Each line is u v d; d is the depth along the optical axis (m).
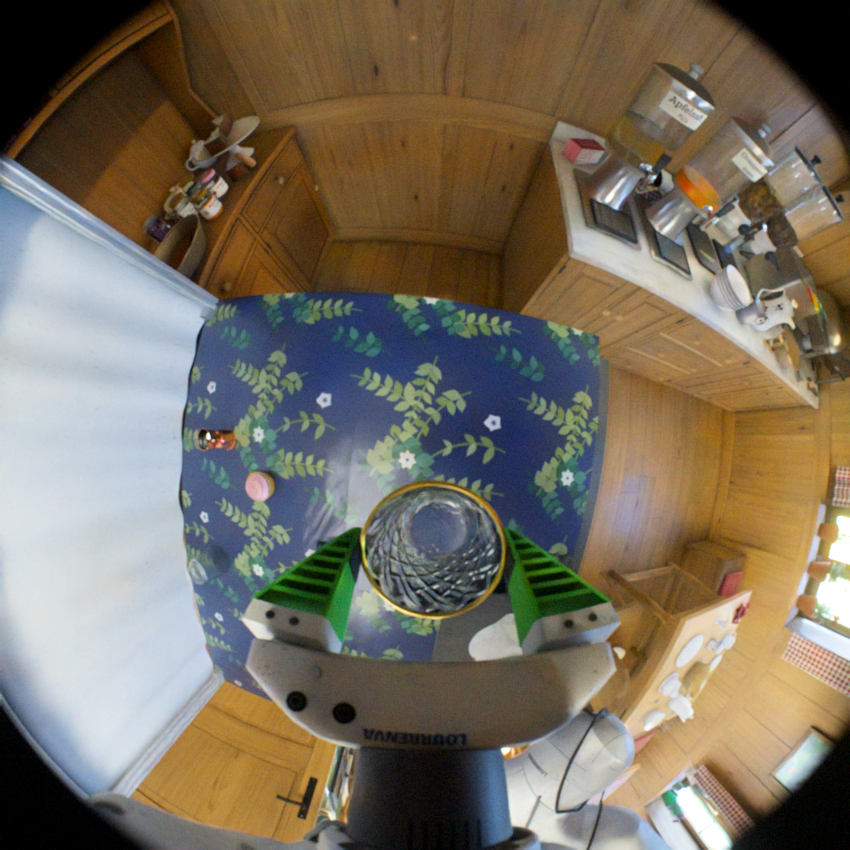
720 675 0.735
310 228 1.035
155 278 0.308
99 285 0.192
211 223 0.505
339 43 0.234
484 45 0.251
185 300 0.419
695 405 1.457
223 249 0.562
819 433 0.565
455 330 0.522
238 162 0.450
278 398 0.511
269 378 0.511
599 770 0.102
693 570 1.250
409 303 0.522
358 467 0.512
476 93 0.430
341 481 0.510
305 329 0.516
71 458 0.189
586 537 0.522
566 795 0.095
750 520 1.039
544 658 0.068
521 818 0.089
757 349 0.545
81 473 0.207
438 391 0.519
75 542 0.178
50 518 0.136
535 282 0.822
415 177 0.891
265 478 0.475
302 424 0.511
